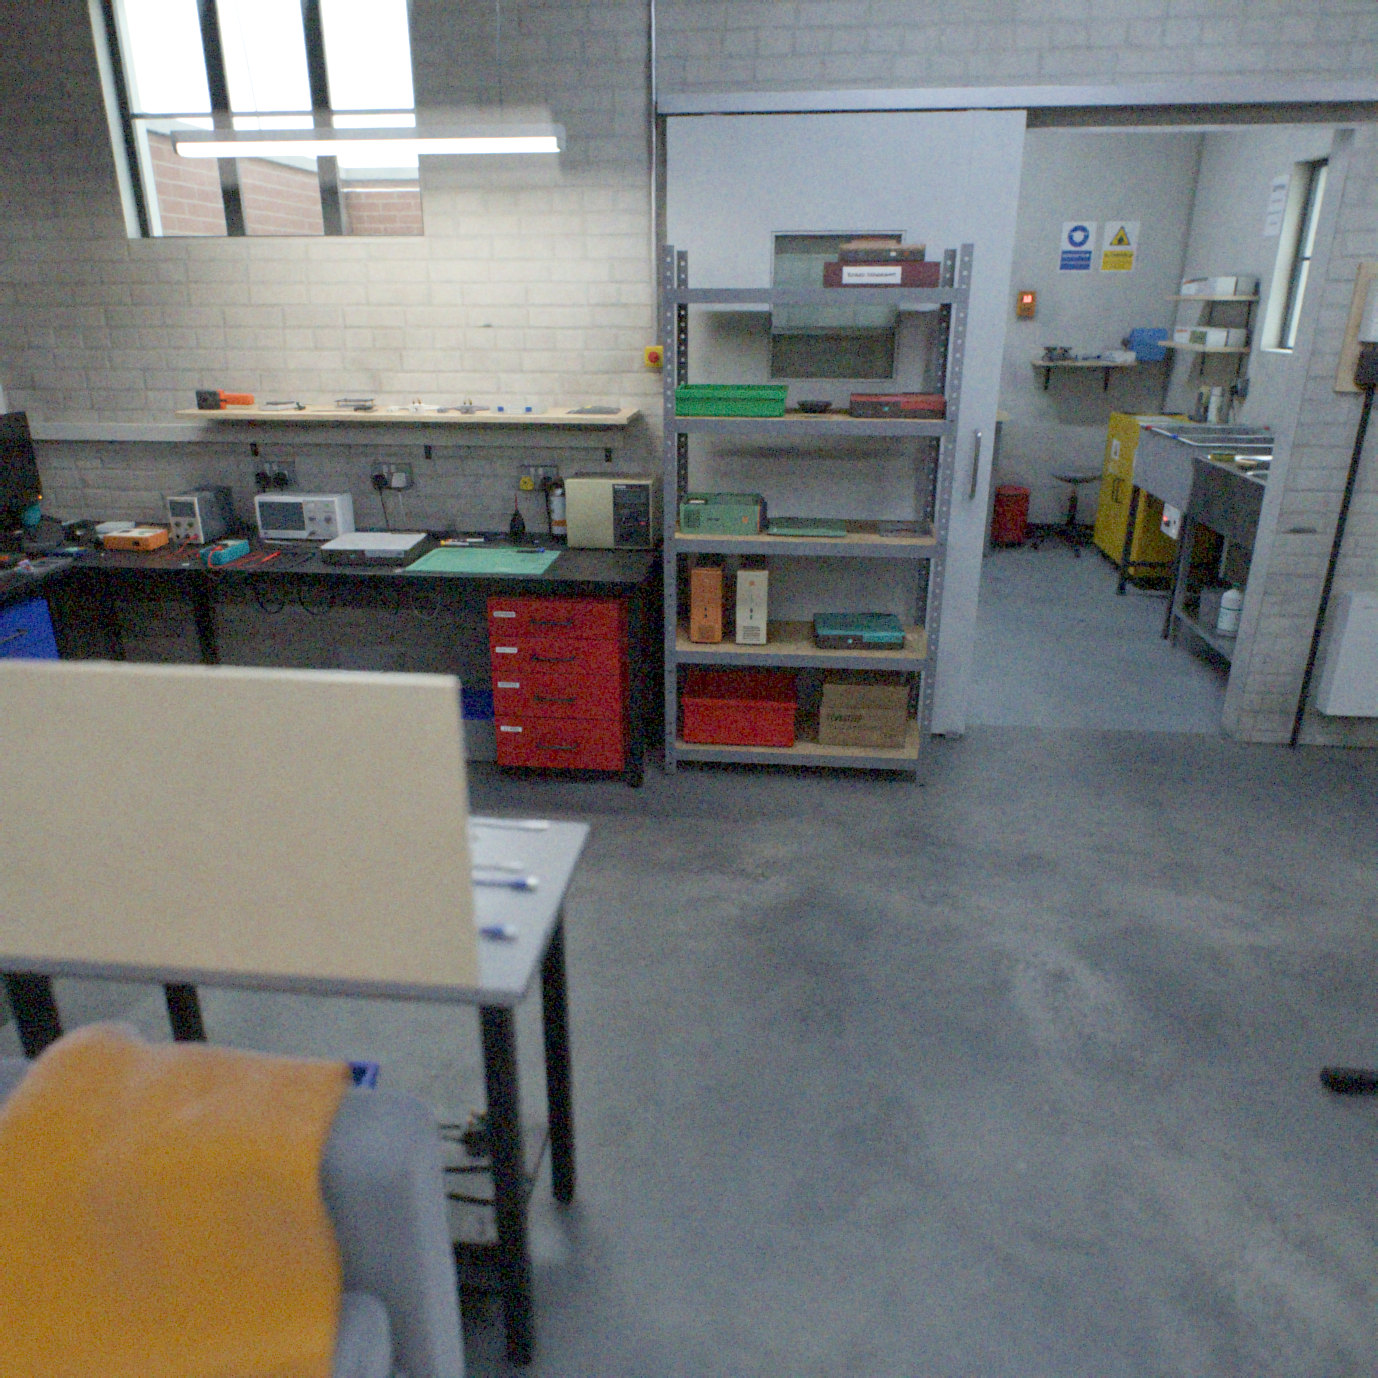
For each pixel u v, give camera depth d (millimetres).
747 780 3654
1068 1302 1759
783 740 3669
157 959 1402
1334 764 3777
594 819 3382
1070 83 3292
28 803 1337
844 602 3878
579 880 3029
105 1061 1339
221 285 3792
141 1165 1207
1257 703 3911
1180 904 2909
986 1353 1674
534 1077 2266
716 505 3433
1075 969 2628
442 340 3774
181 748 1284
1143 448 5574
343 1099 1318
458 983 1362
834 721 3659
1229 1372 1644
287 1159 1213
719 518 3447
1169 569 5961
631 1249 1857
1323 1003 2502
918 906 2900
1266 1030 2410
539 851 1694
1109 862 3125
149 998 2521
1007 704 4333
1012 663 4816
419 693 1224
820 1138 2101
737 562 3870
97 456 4069
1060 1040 2378
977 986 2564
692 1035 2394
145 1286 1185
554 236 3613
